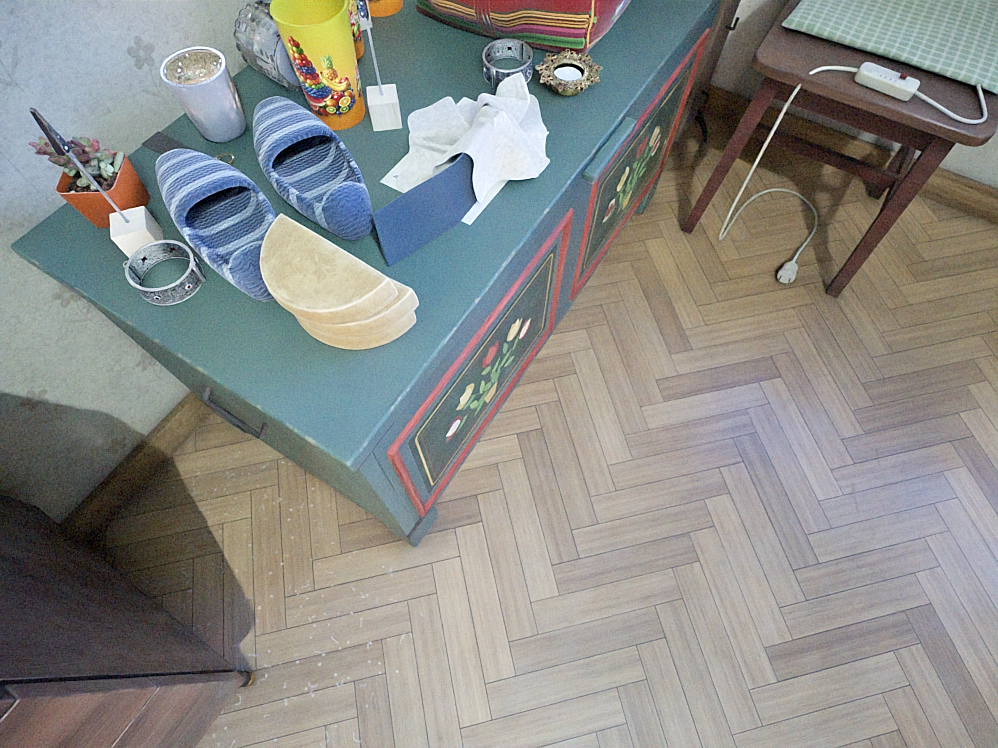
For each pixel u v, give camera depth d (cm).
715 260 120.8
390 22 76.3
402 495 70.9
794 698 83.0
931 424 103.2
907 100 83.7
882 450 100.8
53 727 41.1
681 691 83.5
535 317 86.0
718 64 132.3
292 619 88.1
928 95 84.5
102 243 58.5
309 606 89.0
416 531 87.1
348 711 82.4
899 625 87.6
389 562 92.1
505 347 79.1
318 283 45.9
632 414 104.2
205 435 102.4
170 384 93.9
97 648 50.4
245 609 88.8
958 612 88.4
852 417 103.8
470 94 69.4
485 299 57.0
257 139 58.8
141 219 55.3
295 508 96.2
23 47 55.1
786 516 95.4
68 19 57.1
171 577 91.0
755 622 87.8
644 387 106.7
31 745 39.9
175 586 90.4
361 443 48.3
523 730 81.2
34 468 79.2
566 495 97.1
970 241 123.1
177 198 53.6
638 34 74.9
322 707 82.6
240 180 54.8
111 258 57.6
